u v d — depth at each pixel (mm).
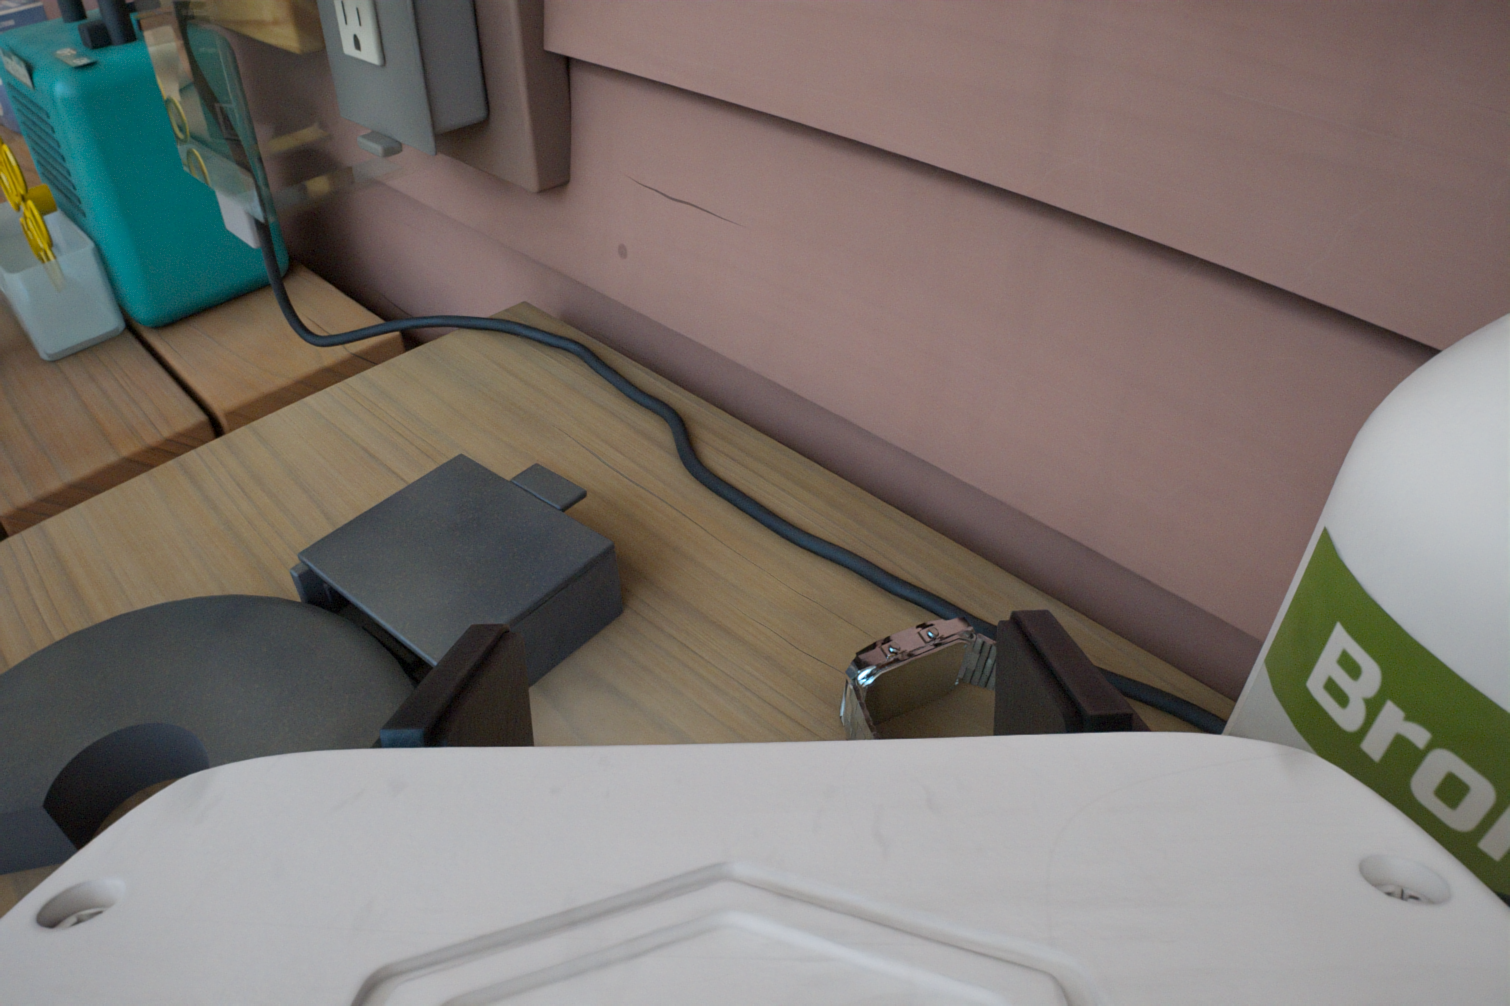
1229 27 216
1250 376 256
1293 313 242
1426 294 206
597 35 364
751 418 421
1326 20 201
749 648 302
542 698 286
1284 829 62
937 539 340
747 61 319
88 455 445
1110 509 300
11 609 310
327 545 293
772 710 283
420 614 271
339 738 244
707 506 354
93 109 455
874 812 66
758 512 343
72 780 237
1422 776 104
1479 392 95
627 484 363
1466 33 183
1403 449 102
